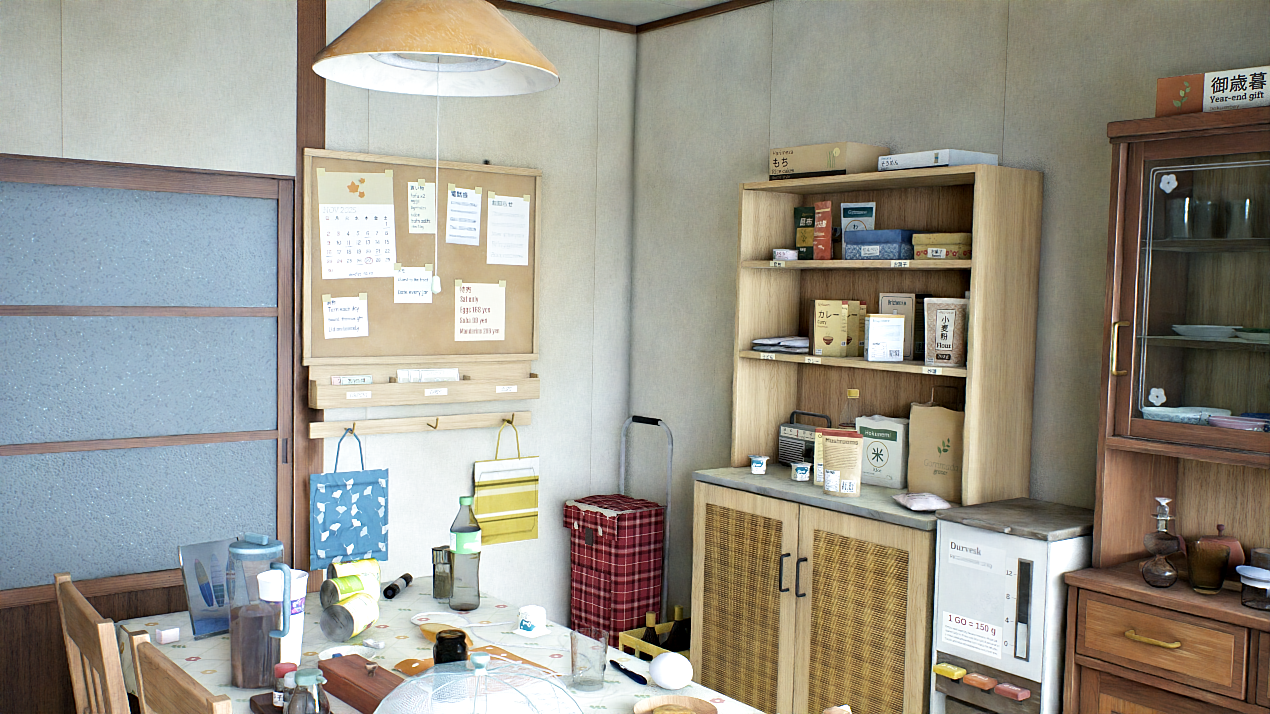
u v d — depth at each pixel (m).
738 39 4.064
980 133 3.293
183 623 2.429
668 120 4.372
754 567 3.435
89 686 2.188
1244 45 2.719
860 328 3.480
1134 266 2.617
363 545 3.888
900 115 3.514
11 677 3.352
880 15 3.566
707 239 4.214
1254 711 2.320
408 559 4.065
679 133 4.324
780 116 3.911
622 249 4.538
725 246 4.139
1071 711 2.637
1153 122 2.534
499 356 4.209
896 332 3.304
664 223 4.404
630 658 2.268
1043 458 3.158
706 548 3.602
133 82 3.420
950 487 3.199
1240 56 2.727
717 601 3.568
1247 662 2.334
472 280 4.131
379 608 2.574
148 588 3.557
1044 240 3.141
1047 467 3.149
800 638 3.298
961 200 3.336
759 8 3.979
